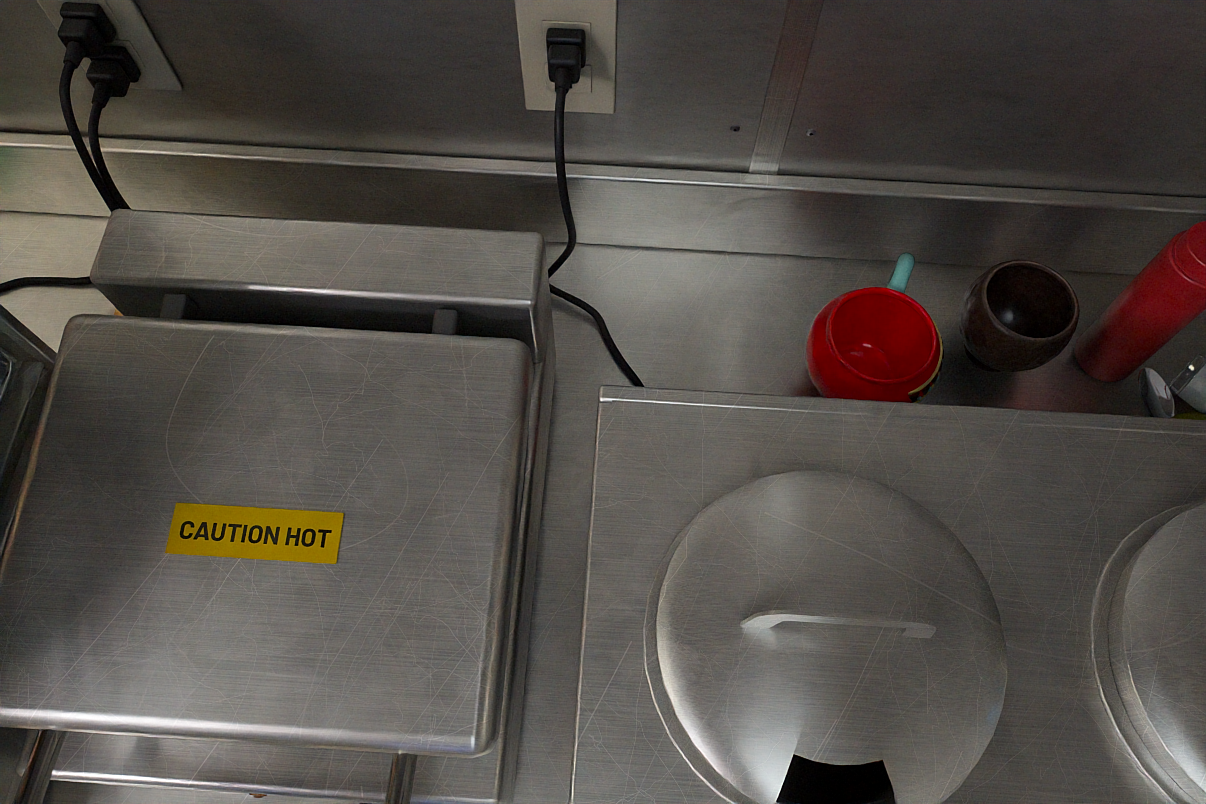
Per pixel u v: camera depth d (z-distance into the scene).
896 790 0.433
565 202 0.673
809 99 0.699
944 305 0.839
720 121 0.726
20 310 0.828
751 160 0.763
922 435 0.541
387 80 0.708
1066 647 0.490
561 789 0.666
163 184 0.818
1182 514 0.496
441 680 0.515
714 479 0.528
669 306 0.836
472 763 0.570
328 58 0.691
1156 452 0.538
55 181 0.823
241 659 0.519
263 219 0.631
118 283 0.613
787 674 0.449
